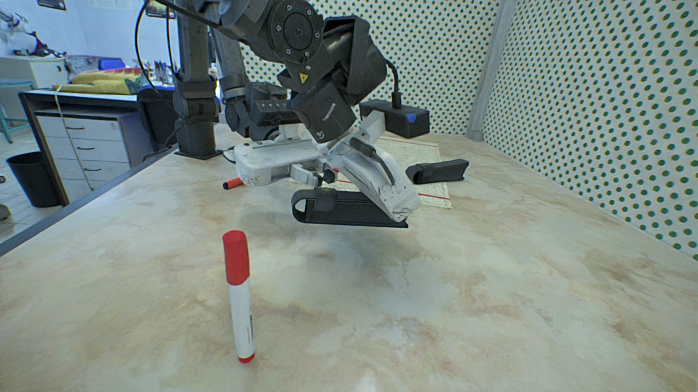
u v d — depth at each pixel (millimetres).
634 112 581
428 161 839
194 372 250
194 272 359
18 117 3248
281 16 235
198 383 242
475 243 473
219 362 260
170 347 269
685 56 503
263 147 444
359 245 440
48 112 1555
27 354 252
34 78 3088
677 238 501
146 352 262
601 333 327
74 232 410
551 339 314
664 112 530
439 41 1043
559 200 668
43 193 1815
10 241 386
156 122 1439
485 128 1122
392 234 476
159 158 699
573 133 722
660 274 439
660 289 407
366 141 317
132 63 4389
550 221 568
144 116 1406
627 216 585
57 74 3330
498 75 1054
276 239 436
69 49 3969
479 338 307
